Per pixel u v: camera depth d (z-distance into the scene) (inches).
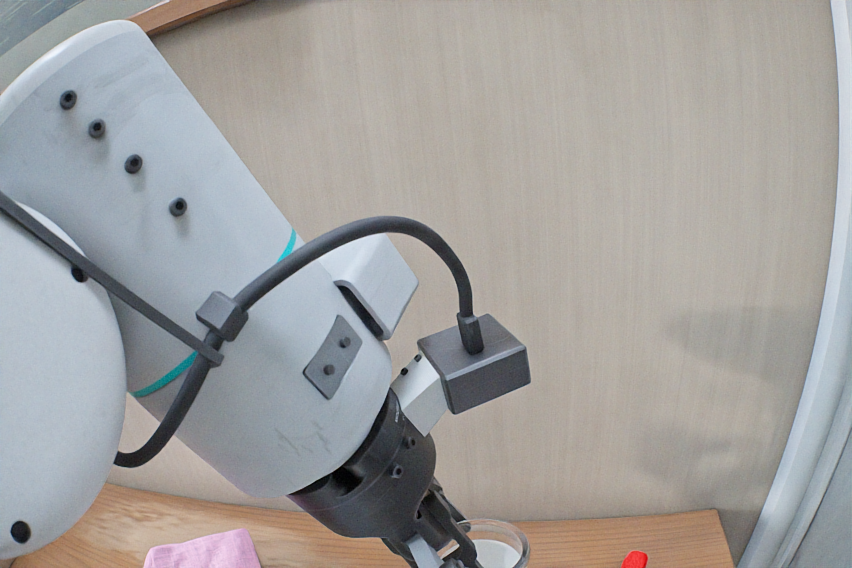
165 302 5.95
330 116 11.97
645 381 14.14
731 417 14.28
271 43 11.18
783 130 10.22
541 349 14.15
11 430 3.75
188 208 5.91
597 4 9.77
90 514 18.42
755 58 9.53
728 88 10.08
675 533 15.40
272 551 16.78
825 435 13.33
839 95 9.28
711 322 13.00
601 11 9.84
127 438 18.65
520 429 15.48
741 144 10.67
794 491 14.47
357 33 10.89
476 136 11.78
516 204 12.42
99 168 5.03
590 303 13.33
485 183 12.29
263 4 10.67
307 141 12.34
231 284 6.42
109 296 5.64
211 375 6.55
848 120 9.21
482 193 12.42
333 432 7.69
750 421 14.25
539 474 16.21
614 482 16.00
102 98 4.88
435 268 13.50
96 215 5.17
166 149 5.64
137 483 19.98
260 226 6.89
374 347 8.63
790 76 9.49
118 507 18.91
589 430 15.17
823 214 10.95
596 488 16.21
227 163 6.61
